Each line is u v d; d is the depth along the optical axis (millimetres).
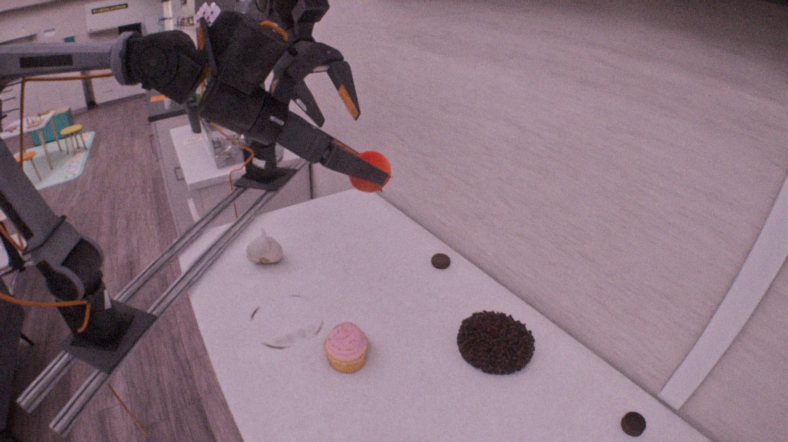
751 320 335
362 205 913
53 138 3957
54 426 335
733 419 361
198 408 1291
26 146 3857
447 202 767
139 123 4491
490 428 437
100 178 3002
